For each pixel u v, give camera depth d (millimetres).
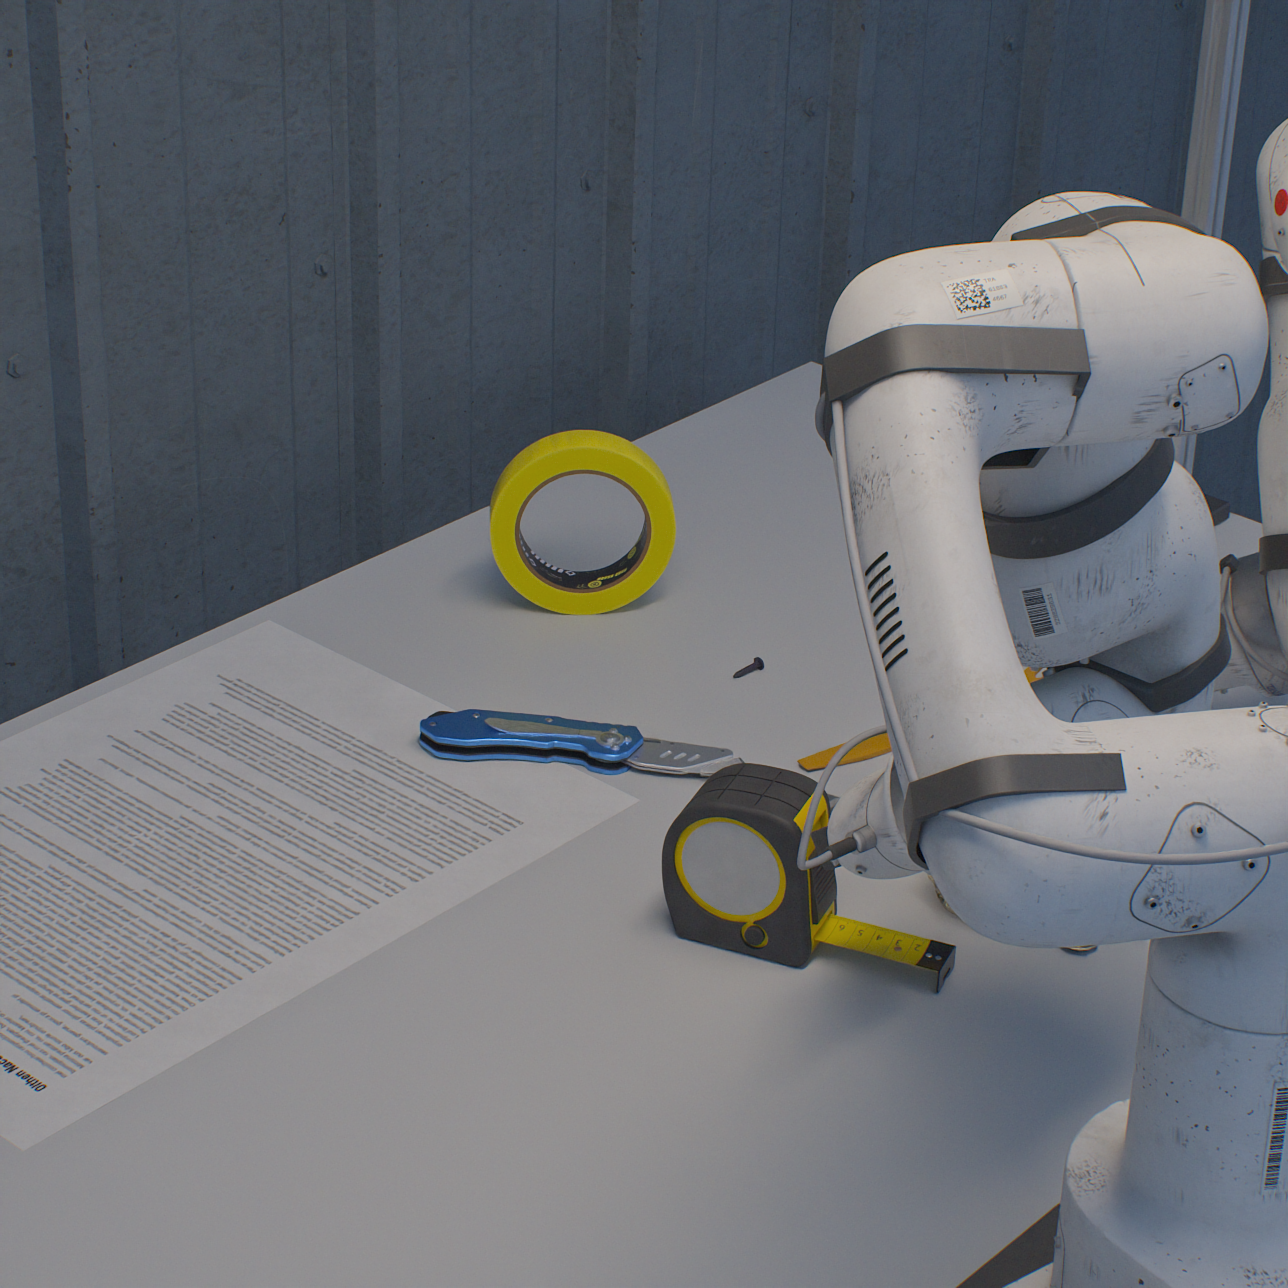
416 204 1942
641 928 1543
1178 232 1188
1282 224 1426
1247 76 2596
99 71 1725
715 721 1730
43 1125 1388
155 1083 1418
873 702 1755
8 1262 1304
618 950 1525
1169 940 1138
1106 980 1514
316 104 1851
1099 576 1284
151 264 1802
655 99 2043
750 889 1507
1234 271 1167
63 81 1687
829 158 2224
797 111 2182
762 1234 1335
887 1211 1351
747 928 1516
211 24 1771
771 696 1758
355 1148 1380
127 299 1798
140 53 1741
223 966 1503
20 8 1671
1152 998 1146
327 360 1933
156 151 1774
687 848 1511
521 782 1665
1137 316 1151
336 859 1591
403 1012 1473
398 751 1690
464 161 1955
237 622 1818
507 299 2033
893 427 1118
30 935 1522
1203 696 1362
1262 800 1075
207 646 1791
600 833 1622
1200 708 1364
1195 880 1072
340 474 1977
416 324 1980
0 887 1559
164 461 1864
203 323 1847
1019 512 1278
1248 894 1081
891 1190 1364
